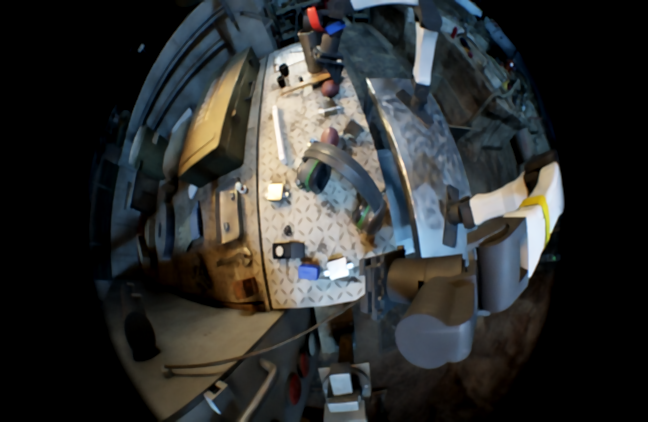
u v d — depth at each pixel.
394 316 1.071
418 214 0.409
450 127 0.848
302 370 0.363
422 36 0.164
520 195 0.074
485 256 0.069
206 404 0.052
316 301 0.389
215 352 0.163
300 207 0.430
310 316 0.643
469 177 1.101
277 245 0.399
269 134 0.486
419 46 0.203
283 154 0.427
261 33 0.453
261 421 0.116
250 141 0.497
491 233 0.066
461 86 0.746
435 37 0.141
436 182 0.410
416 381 0.878
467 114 0.841
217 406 0.060
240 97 0.439
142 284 0.417
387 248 0.381
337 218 0.411
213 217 0.480
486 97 0.451
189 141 0.386
